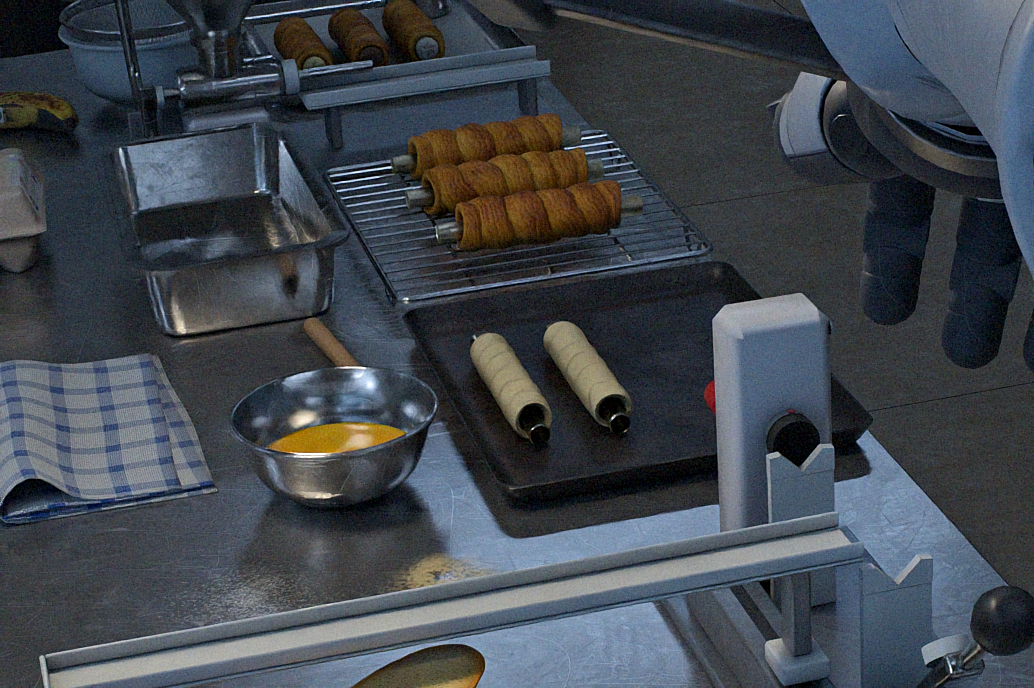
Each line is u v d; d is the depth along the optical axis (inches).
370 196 90.01
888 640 54.96
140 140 89.25
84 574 66.02
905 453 143.98
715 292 79.72
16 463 69.44
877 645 54.94
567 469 69.32
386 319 79.93
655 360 75.39
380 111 97.20
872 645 54.91
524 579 54.00
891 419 148.04
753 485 60.89
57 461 70.77
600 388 71.16
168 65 98.86
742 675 57.77
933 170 25.37
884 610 54.64
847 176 28.09
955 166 24.36
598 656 60.63
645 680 59.50
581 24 222.92
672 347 76.15
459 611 53.23
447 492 68.91
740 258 171.81
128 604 64.42
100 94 100.04
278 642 52.56
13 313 82.45
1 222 84.50
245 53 106.59
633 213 82.59
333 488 66.91
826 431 60.96
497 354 73.65
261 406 70.10
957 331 33.59
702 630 60.61
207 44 90.80
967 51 13.59
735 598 59.01
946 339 33.75
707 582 53.41
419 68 95.01
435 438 71.98
